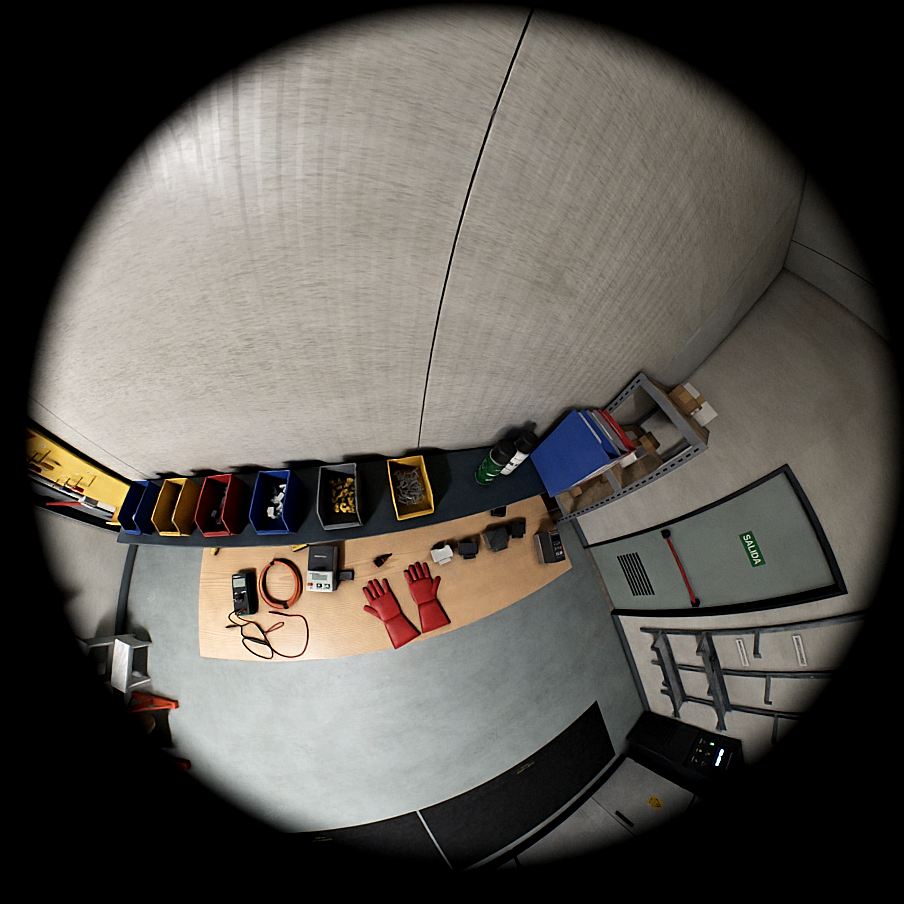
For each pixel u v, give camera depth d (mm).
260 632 326
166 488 195
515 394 537
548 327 366
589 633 1254
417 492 540
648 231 181
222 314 132
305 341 235
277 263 130
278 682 442
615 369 574
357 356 298
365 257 177
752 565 422
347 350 281
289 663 578
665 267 248
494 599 723
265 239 100
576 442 552
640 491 1340
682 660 566
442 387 433
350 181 93
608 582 1591
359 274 192
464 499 583
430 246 191
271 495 389
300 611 455
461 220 172
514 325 344
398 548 766
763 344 382
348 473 505
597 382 613
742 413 582
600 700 742
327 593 545
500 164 109
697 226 142
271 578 480
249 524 321
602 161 92
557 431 622
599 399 733
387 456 601
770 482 422
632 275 271
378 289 220
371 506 485
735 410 624
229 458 334
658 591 1056
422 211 149
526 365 450
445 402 479
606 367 549
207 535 226
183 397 163
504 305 302
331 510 436
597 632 1263
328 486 469
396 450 589
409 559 750
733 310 393
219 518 272
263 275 131
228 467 355
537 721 642
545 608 1395
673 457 1002
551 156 97
